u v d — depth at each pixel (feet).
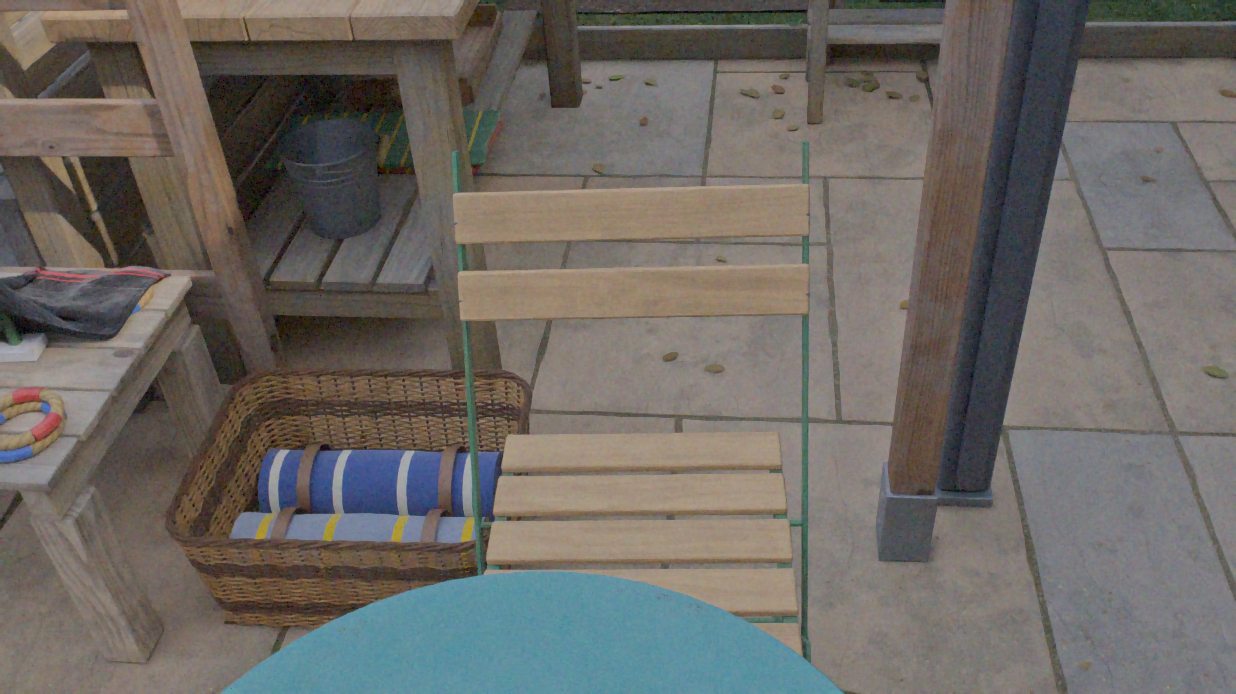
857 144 9.738
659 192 4.181
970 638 5.759
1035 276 8.122
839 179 9.301
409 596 3.108
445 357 7.769
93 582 5.505
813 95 9.869
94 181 7.145
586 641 2.965
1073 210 8.758
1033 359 7.422
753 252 8.554
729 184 9.333
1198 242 8.344
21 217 7.007
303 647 2.999
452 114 6.259
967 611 5.891
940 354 5.287
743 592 4.146
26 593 6.328
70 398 5.454
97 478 7.018
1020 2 4.684
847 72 10.854
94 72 7.114
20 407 5.345
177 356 6.228
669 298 4.263
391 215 7.628
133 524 6.698
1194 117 9.786
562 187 9.442
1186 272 8.062
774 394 7.291
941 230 4.876
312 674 2.931
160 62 5.484
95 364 5.651
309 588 5.724
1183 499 6.407
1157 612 5.818
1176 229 8.489
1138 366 7.309
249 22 5.823
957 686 5.549
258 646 5.964
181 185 6.746
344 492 6.251
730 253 8.559
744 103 10.446
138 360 5.717
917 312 5.156
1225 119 9.732
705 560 4.291
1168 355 7.377
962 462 6.148
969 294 5.620
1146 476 6.558
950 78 4.447
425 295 7.096
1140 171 9.150
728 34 10.993
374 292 7.126
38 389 5.321
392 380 6.453
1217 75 10.361
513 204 4.223
